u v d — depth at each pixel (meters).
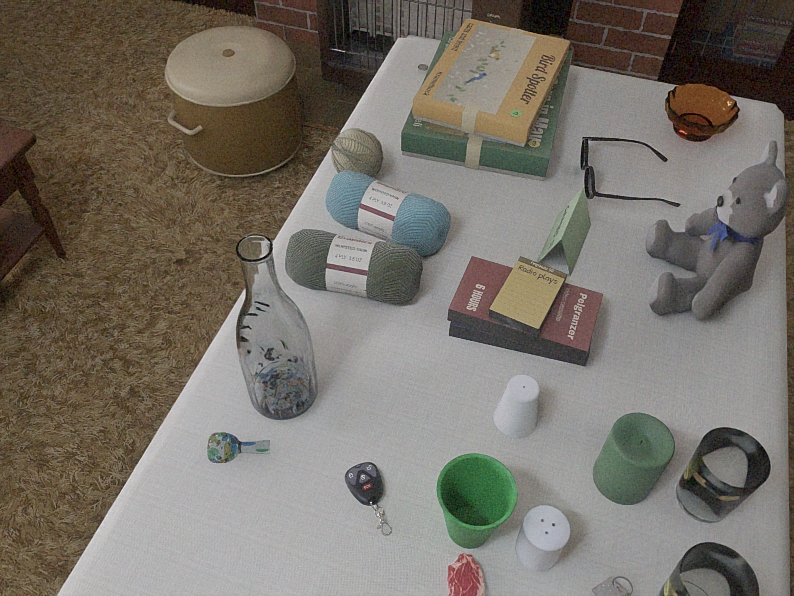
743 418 0.933
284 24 2.768
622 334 1.017
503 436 0.913
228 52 2.142
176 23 2.904
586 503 0.858
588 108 1.348
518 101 1.204
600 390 0.958
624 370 0.978
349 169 1.162
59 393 1.803
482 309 0.974
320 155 2.393
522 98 1.210
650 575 0.805
